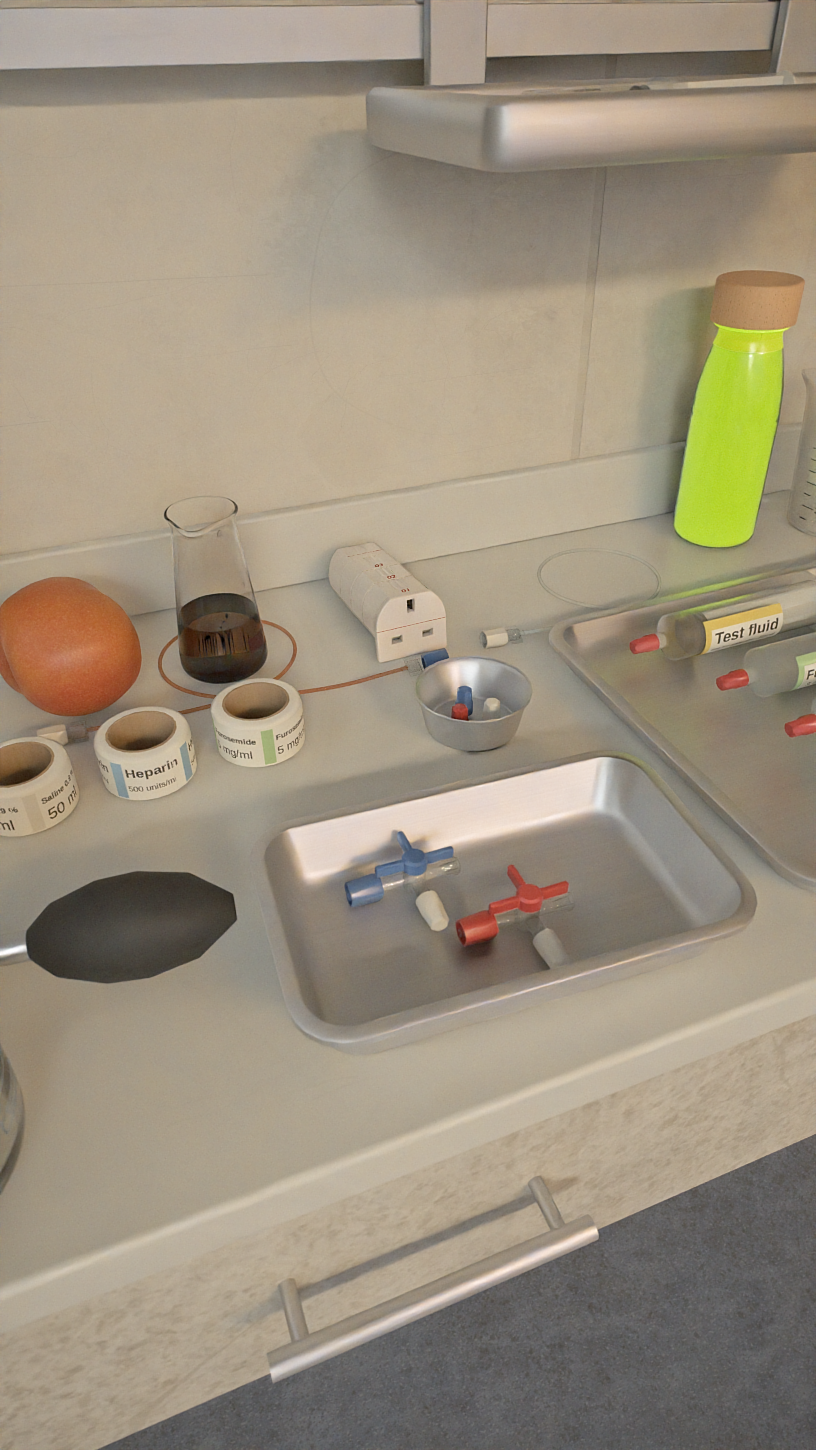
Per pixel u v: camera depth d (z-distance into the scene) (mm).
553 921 425
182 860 466
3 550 623
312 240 586
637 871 450
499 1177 439
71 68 464
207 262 571
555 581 702
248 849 472
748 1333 1060
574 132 396
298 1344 395
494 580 705
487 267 636
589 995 395
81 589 546
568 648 581
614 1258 1129
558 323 678
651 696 570
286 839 434
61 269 544
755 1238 1144
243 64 489
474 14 506
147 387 598
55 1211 325
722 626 588
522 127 387
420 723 557
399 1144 345
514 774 463
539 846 465
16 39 450
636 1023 384
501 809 466
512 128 386
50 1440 421
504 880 447
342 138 560
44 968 387
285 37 489
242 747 515
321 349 626
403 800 449
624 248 664
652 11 547
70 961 380
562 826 475
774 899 438
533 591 689
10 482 600
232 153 543
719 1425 990
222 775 520
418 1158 355
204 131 532
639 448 766
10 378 567
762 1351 1046
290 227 577
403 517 705
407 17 504
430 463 703
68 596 535
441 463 707
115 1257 316
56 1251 314
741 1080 479
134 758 487
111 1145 345
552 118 390
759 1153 548
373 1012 387
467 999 354
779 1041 470
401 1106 355
